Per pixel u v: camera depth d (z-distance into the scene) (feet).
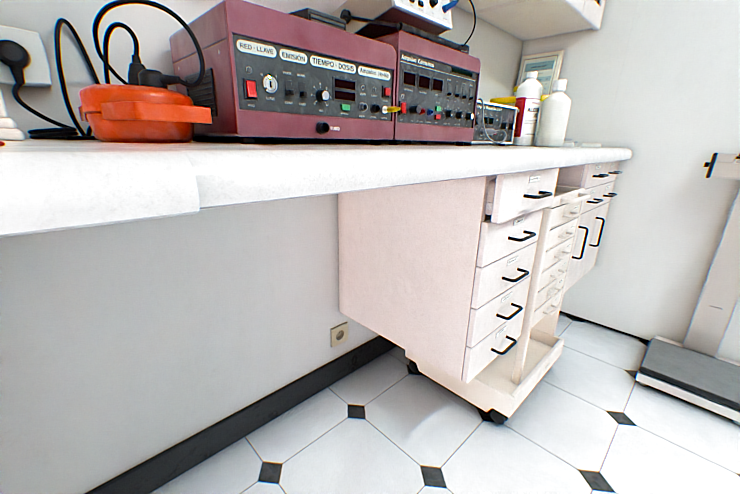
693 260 4.795
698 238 4.711
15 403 2.219
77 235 2.239
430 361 3.207
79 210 0.722
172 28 2.335
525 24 4.953
